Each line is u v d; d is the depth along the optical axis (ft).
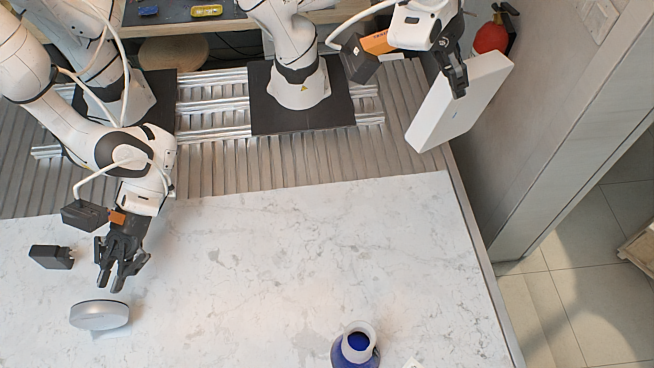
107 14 3.208
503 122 5.327
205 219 3.802
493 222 5.806
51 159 4.165
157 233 3.733
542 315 6.177
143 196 3.065
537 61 4.490
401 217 3.816
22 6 2.988
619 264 6.569
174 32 5.582
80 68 3.638
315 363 3.203
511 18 4.917
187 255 3.631
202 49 6.611
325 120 4.216
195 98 4.517
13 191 3.945
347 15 5.657
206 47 6.634
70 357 3.223
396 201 3.898
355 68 2.276
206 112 4.406
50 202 3.888
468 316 3.380
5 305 3.418
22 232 3.736
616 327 6.097
